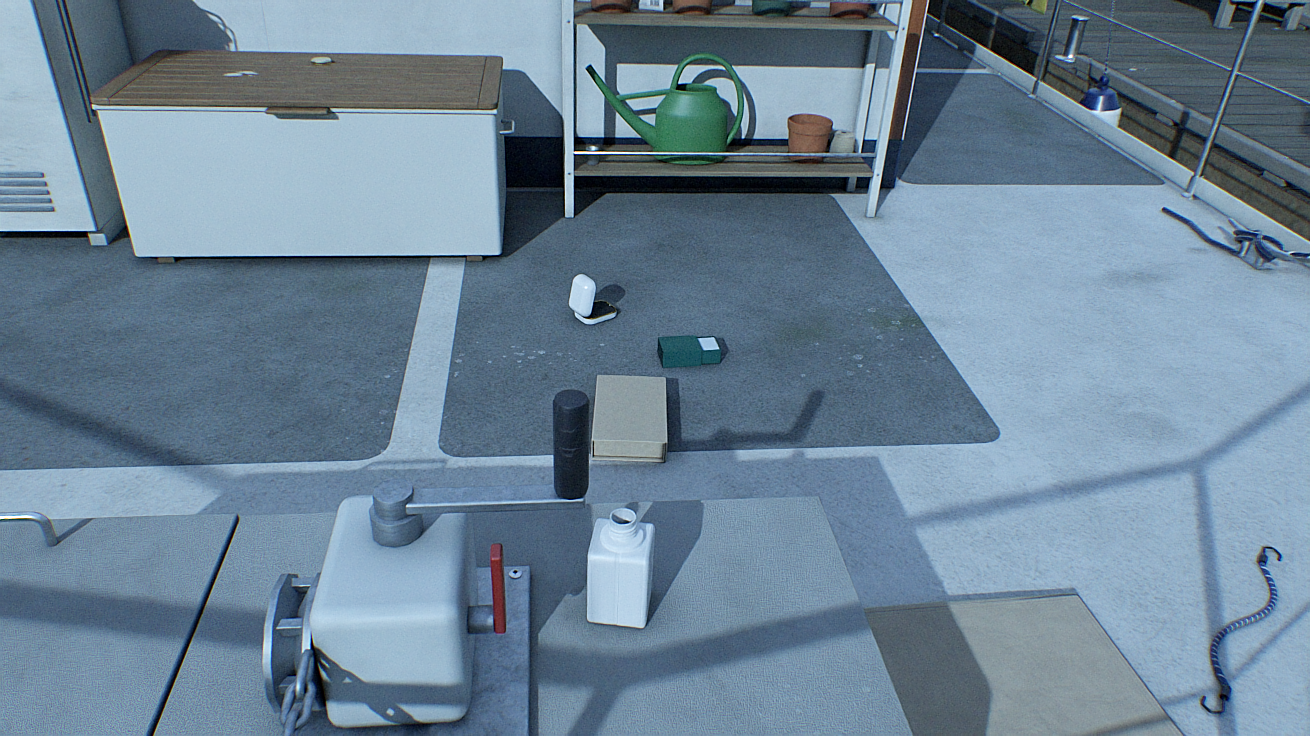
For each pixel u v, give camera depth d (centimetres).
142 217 230.2
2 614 91.7
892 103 265.7
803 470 176.2
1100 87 376.6
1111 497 173.2
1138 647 142.5
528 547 103.1
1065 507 170.2
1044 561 157.8
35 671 86.2
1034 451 184.5
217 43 261.9
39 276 228.8
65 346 202.2
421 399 190.9
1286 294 250.1
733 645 92.5
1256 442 190.4
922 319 229.4
